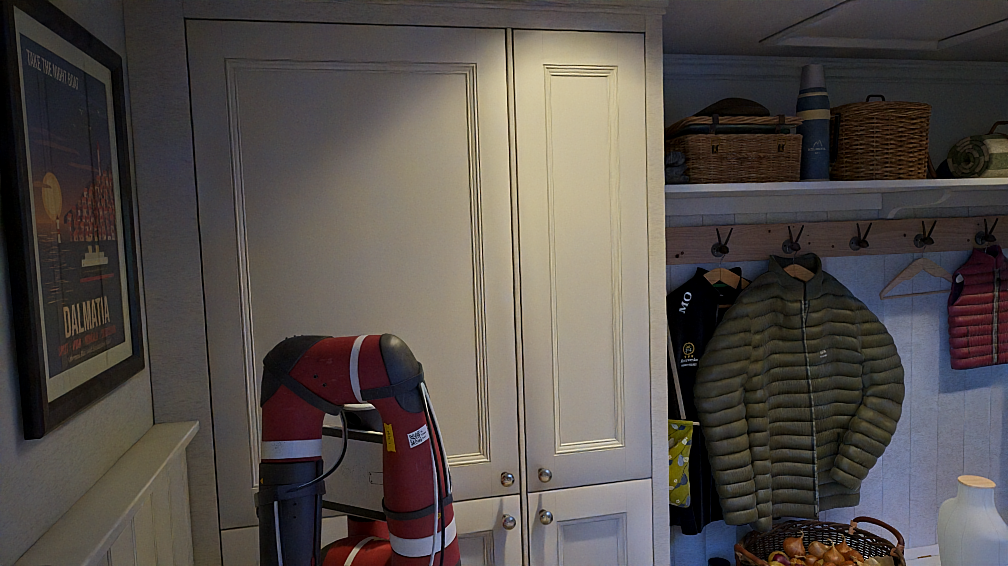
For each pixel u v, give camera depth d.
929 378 2.739
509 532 1.663
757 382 2.369
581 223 1.661
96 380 1.093
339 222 1.536
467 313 1.615
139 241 1.436
